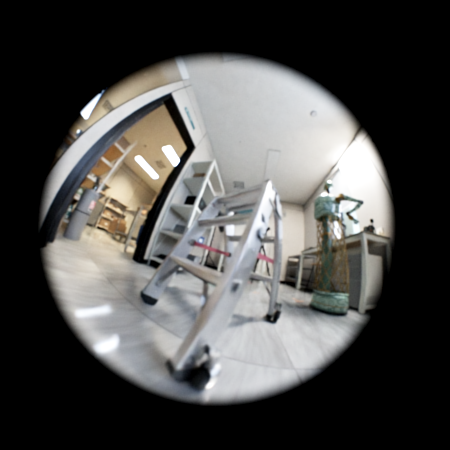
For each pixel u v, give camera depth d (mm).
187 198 1478
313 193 2602
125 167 3332
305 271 2475
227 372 162
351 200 693
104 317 202
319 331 335
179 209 1480
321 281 767
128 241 1407
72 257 389
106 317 208
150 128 1870
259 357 222
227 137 1956
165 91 710
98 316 190
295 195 3038
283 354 225
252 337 341
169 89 735
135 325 246
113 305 281
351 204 1212
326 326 369
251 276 684
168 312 411
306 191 2681
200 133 1690
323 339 262
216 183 2066
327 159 1525
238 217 419
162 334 259
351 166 1070
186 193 1779
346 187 1324
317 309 633
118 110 446
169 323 334
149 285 422
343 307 477
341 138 997
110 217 3231
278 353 234
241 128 1678
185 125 1253
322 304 614
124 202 3718
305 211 3102
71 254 408
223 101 1226
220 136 1966
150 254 1210
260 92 947
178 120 1150
